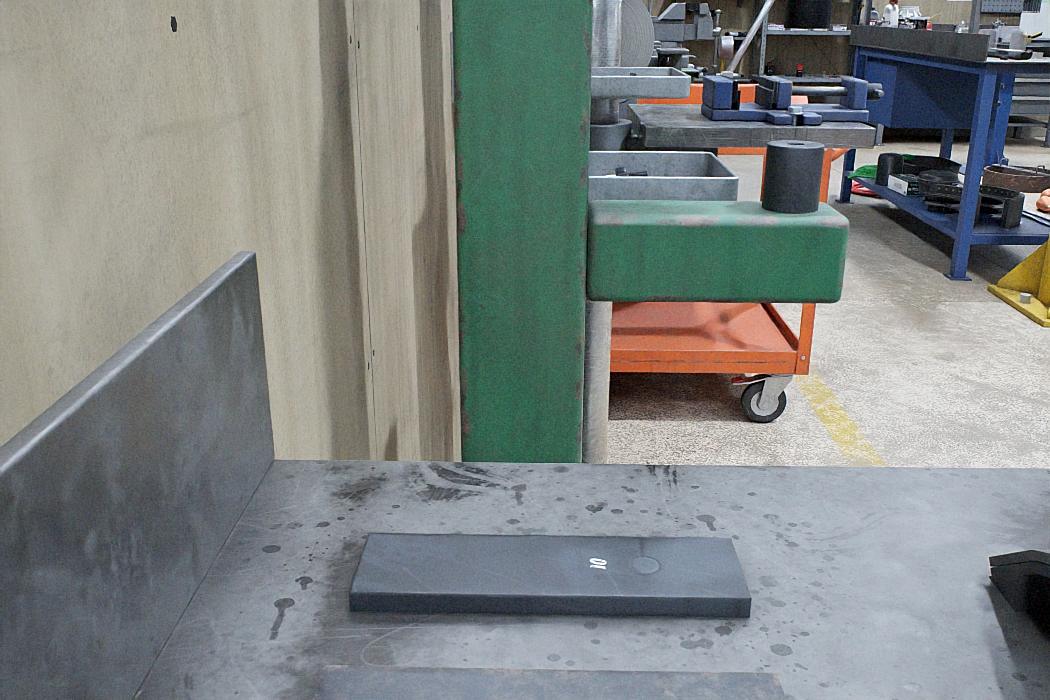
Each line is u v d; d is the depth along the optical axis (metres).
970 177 3.949
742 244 0.733
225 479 0.381
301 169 0.622
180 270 0.416
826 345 3.298
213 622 0.332
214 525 0.368
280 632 0.327
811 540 0.384
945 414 2.743
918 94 4.962
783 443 2.563
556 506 0.410
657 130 1.176
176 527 0.329
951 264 4.120
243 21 0.498
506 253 0.735
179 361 0.331
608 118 1.279
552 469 0.442
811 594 0.348
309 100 0.641
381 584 0.341
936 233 4.917
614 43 1.251
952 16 8.256
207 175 0.448
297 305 0.616
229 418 0.385
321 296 0.683
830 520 0.399
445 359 1.562
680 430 2.641
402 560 0.355
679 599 0.334
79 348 0.325
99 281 0.339
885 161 5.098
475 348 0.762
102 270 0.341
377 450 0.923
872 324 3.515
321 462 0.449
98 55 0.336
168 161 0.401
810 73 8.453
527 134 0.704
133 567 0.294
